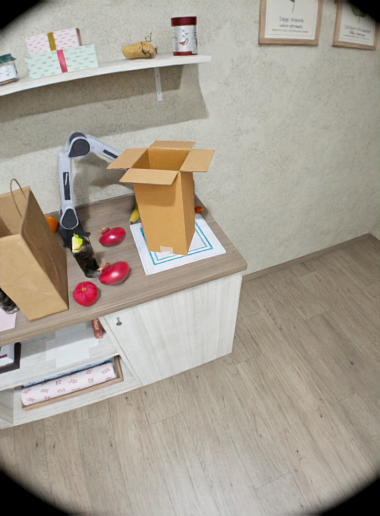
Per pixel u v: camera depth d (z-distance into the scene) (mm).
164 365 1268
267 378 1456
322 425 1247
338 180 1629
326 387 1391
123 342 999
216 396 1398
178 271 896
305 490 1032
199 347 1274
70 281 882
